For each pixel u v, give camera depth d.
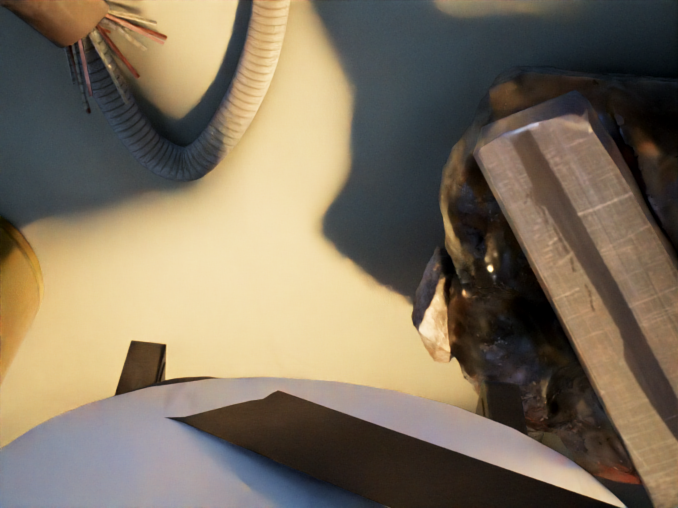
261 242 0.235
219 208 0.232
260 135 0.223
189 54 0.217
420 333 0.203
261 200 0.230
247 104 0.214
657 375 0.186
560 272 0.179
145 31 0.214
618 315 0.182
